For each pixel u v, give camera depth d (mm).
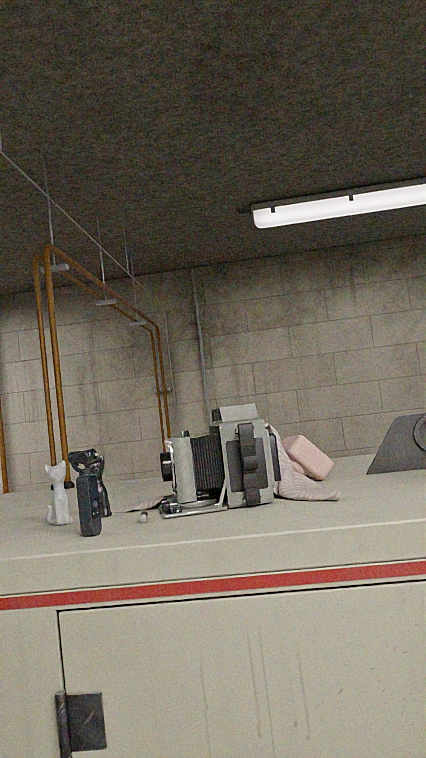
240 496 991
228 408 1017
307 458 1226
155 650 758
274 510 929
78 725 760
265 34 1531
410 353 3521
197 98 1793
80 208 2540
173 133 1988
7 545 889
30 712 771
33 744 768
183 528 859
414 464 1259
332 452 3536
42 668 773
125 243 2826
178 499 982
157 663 756
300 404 3576
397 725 719
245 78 1717
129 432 3684
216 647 749
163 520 958
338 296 3591
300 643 738
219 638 749
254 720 738
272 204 2681
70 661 769
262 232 3153
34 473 3737
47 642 774
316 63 1684
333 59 1674
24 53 1496
